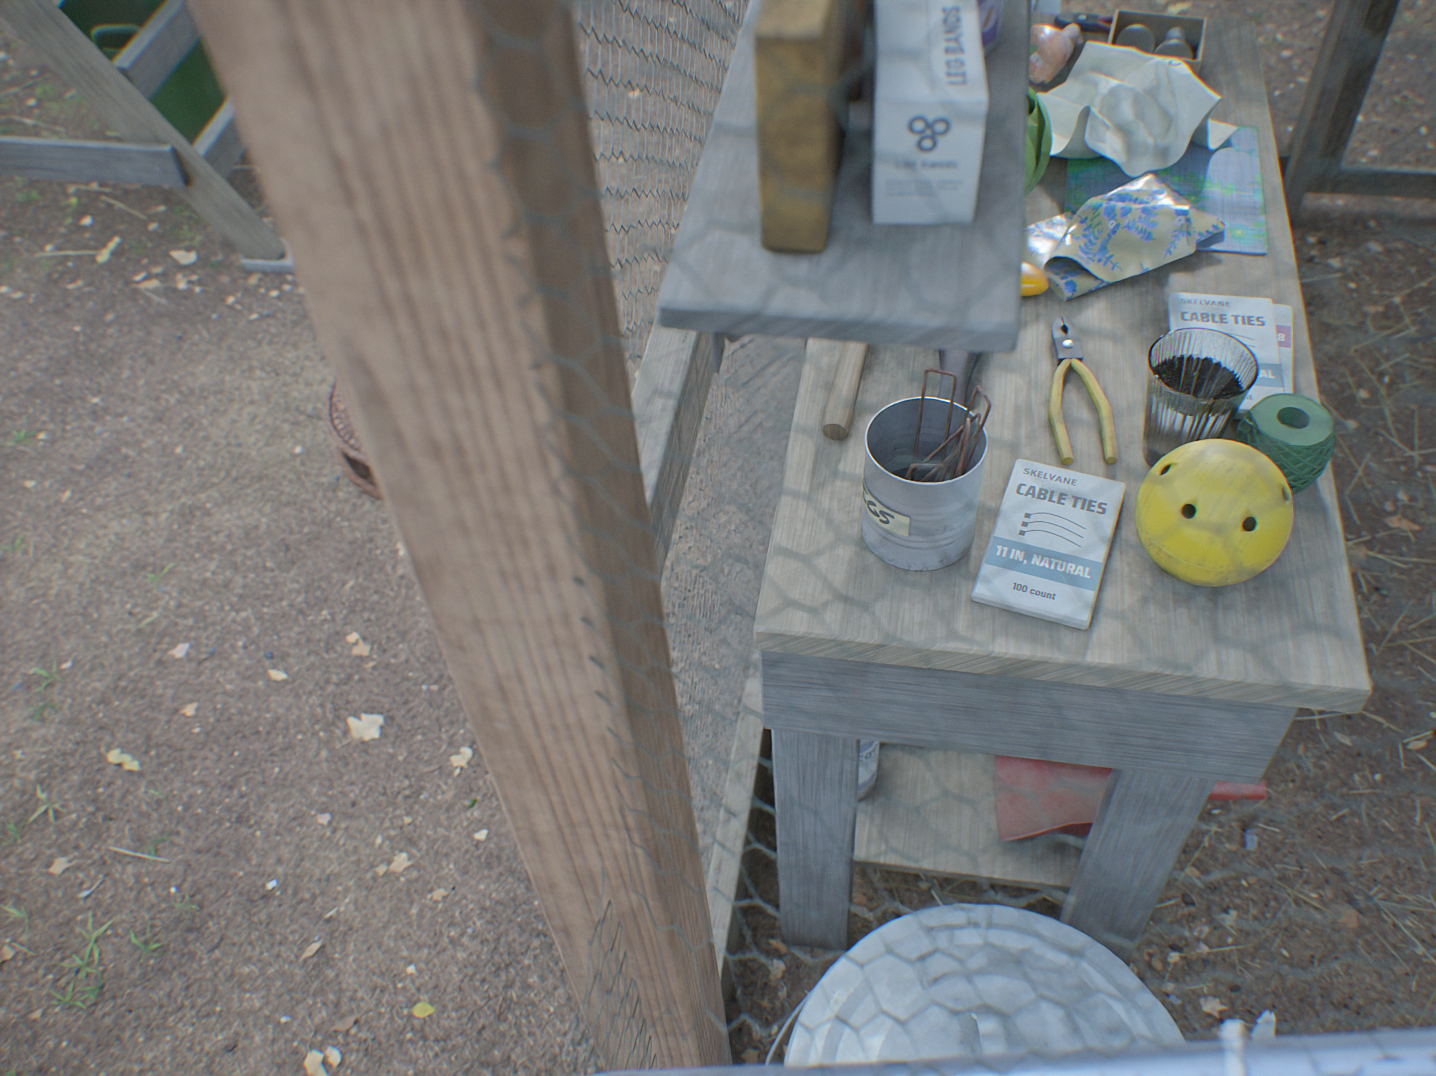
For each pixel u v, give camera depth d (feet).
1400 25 10.373
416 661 6.815
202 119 9.718
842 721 3.992
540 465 1.675
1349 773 6.140
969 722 3.882
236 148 9.089
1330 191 8.771
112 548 7.427
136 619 7.085
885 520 3.613
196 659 6.891
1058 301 4.449
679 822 2.767
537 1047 5.495
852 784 4.536
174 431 8.025
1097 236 4.573
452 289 1.463
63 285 9.022
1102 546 3.699
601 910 2.778
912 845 5.301
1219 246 4.587
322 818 6.238
